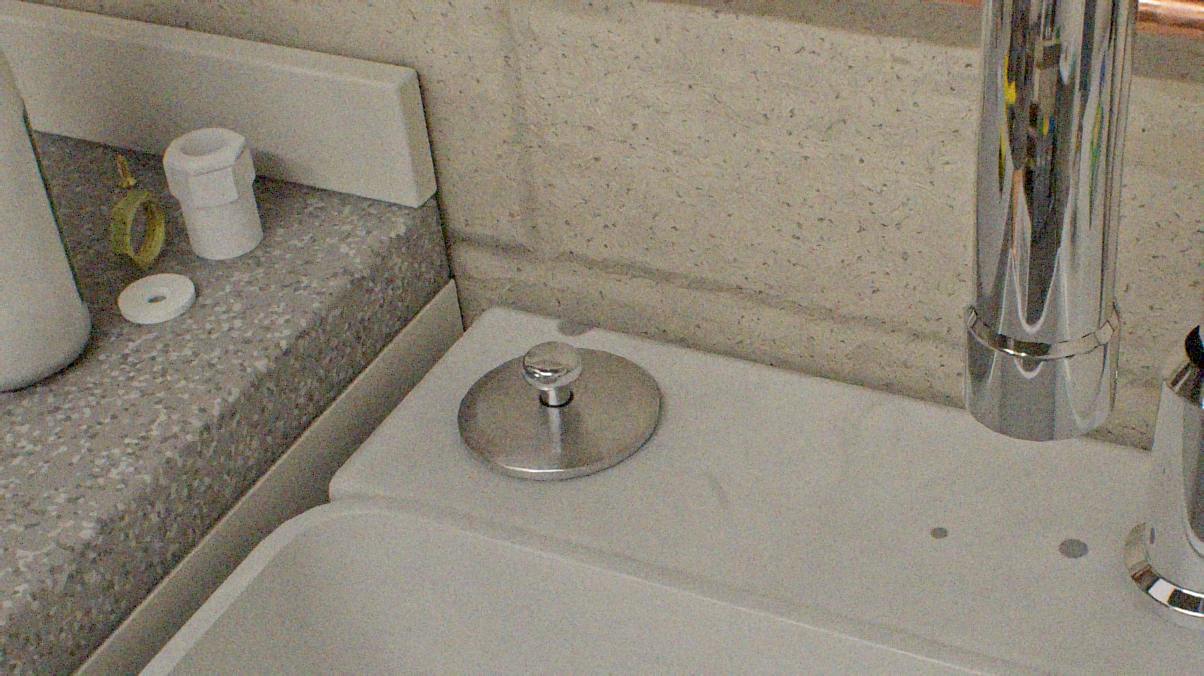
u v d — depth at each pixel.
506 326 0.720
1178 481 0.558
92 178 0.742
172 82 0.723
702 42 0.632
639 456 0.657
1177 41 0.561
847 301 0.671
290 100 0.703
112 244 0.678
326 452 0.689
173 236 0.707
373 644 0.676
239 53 0.704
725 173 0.660
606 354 0.693
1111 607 0.588
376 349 0.703
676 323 0.711
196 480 0.625
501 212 0.714
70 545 0.580
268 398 0.650
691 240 0.684
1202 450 0.546
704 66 0.637
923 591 0.599
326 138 0.706
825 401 0.673
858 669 0.593
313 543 0.646
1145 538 0.589
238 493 0.647
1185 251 0.602
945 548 0.613
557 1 0.646
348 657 0.674
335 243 0.696
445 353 0.748
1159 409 0.557
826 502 0.633
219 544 0.644
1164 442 0.558
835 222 0.653
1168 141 0.578
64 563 0.577
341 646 0.671
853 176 0.638
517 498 0.645
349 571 0.658
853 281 0.664
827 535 0.621
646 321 0.716
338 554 0.653
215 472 0.633
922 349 0.669
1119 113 0.298
